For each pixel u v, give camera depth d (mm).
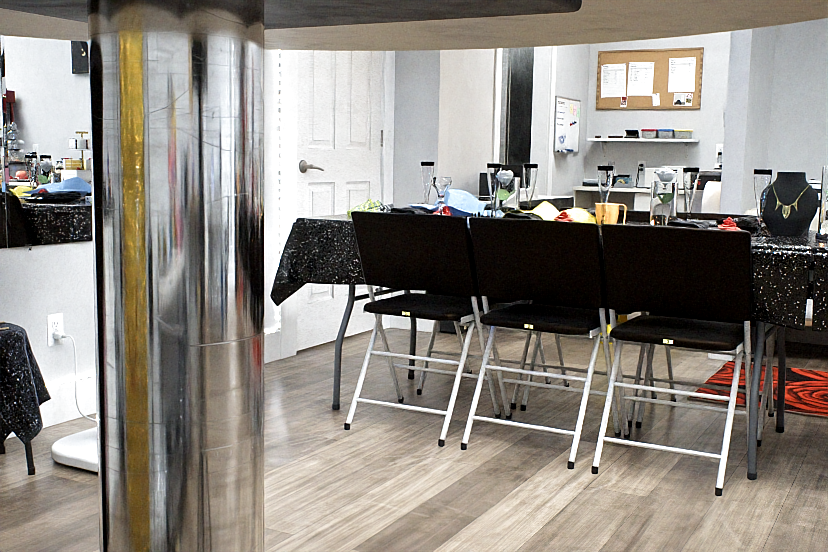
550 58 7524
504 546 2453
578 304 3183
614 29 498
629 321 3236
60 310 3459
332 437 3372
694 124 7983
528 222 3123
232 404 333
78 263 3516
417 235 3343
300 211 4724
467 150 6335
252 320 338
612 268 3056
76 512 2627
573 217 3598
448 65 5343
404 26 502
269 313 4562
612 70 8254
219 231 322
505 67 7888
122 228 318
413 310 3389
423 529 2555
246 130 326
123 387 325
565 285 3167
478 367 4544
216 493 332
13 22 516
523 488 2888
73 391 3523
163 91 309
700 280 2928
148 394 322
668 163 8117
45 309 3400
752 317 2953
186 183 315
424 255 3368
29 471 2918
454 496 2808
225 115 318
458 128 6192
